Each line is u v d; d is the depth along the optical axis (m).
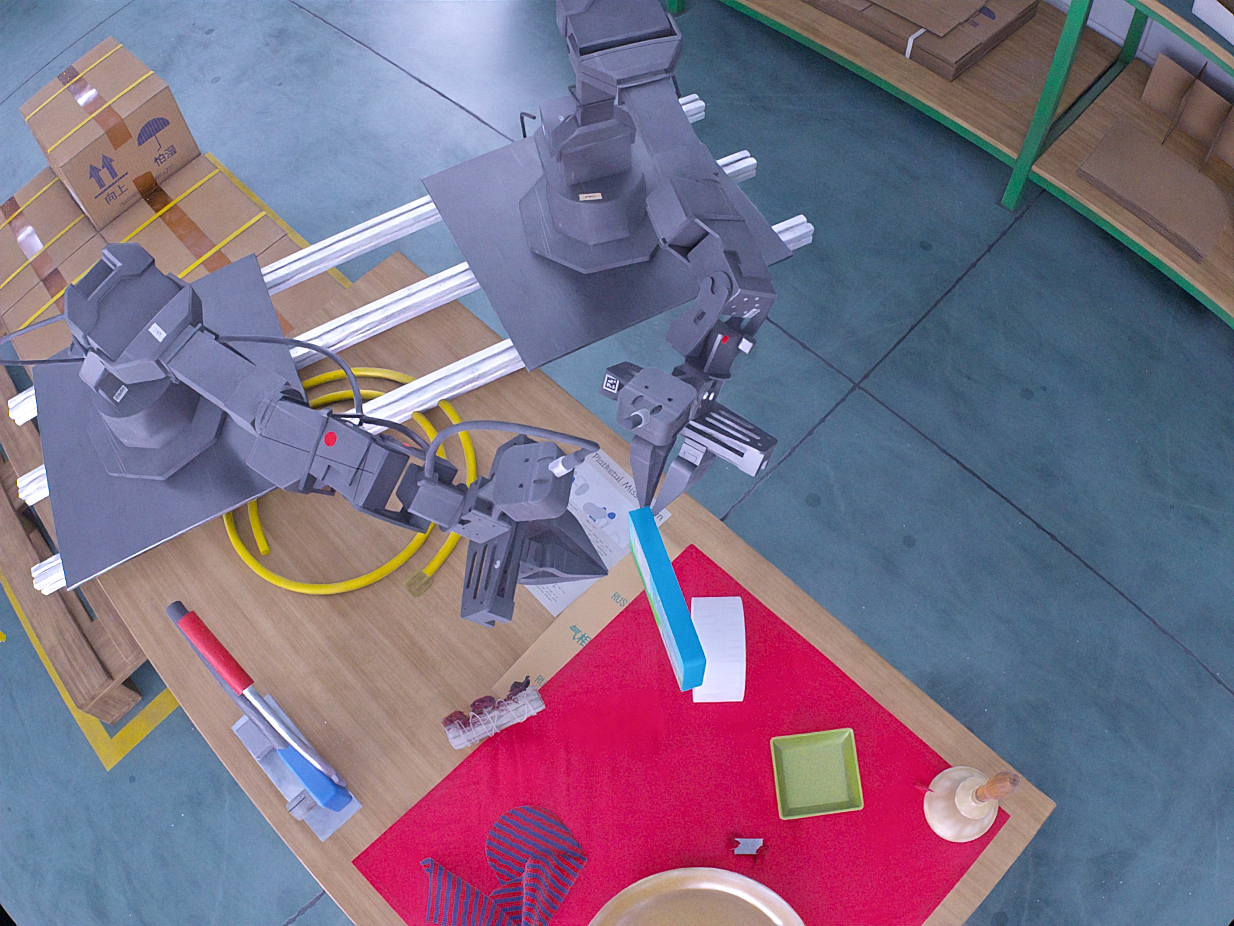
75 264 1.814
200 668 0.994
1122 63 2.311
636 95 0.786
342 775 0.935
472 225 1.241
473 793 0.923
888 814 0.894
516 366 1.160
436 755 0.944
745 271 0.709
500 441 1.121
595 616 1.012
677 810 0.908
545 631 1.006
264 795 0.924
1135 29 2.200
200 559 1.060
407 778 0.933
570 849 0.890
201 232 1.824
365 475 0.643
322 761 0.878
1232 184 2.055
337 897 0.871
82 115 1.743
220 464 1.080
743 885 0.851
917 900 0.848
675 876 0.856
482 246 1.222
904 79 2.225
